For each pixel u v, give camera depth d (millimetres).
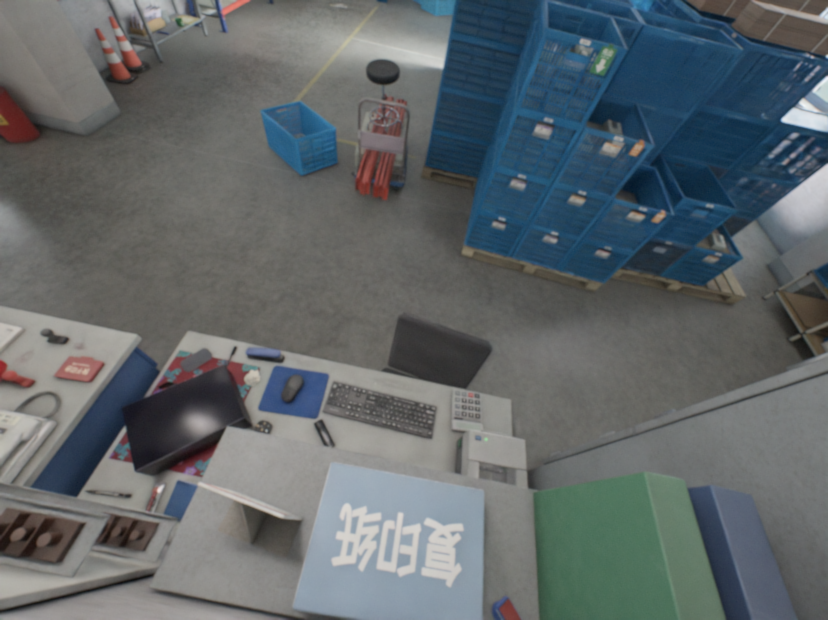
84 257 2330
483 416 1302
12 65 2643
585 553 471
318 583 495
